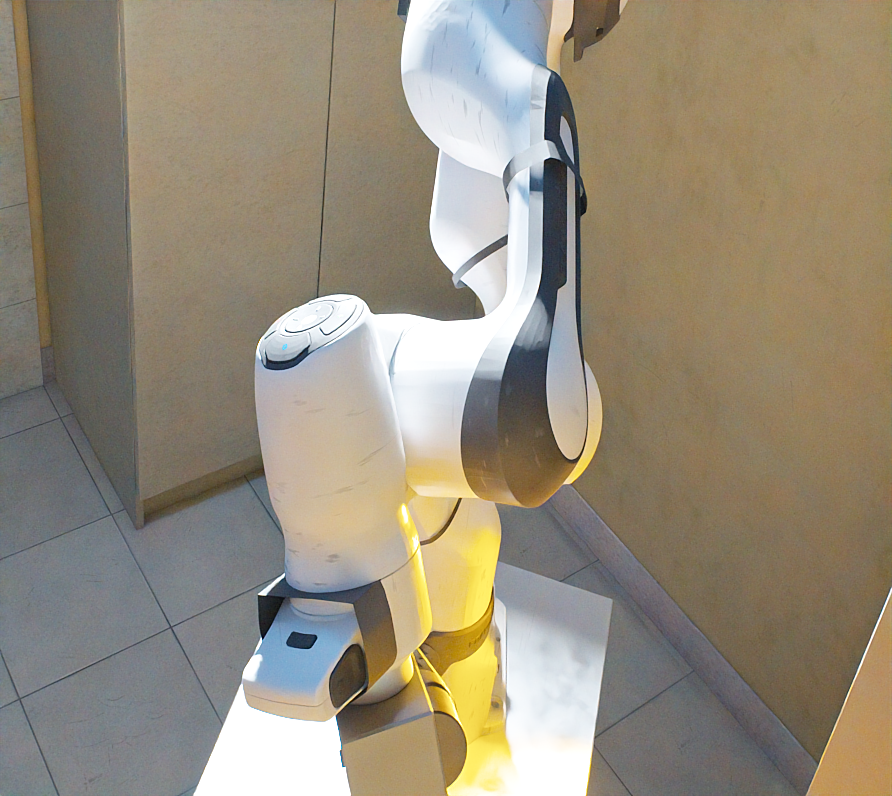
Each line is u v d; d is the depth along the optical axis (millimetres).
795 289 1913
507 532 2528
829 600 1996
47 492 2419
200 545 2375
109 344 2256
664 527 2314
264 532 2426
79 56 2035
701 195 2041
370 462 671
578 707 1261
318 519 671
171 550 2355
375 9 2115
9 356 2561
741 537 2140
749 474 2089
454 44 804
